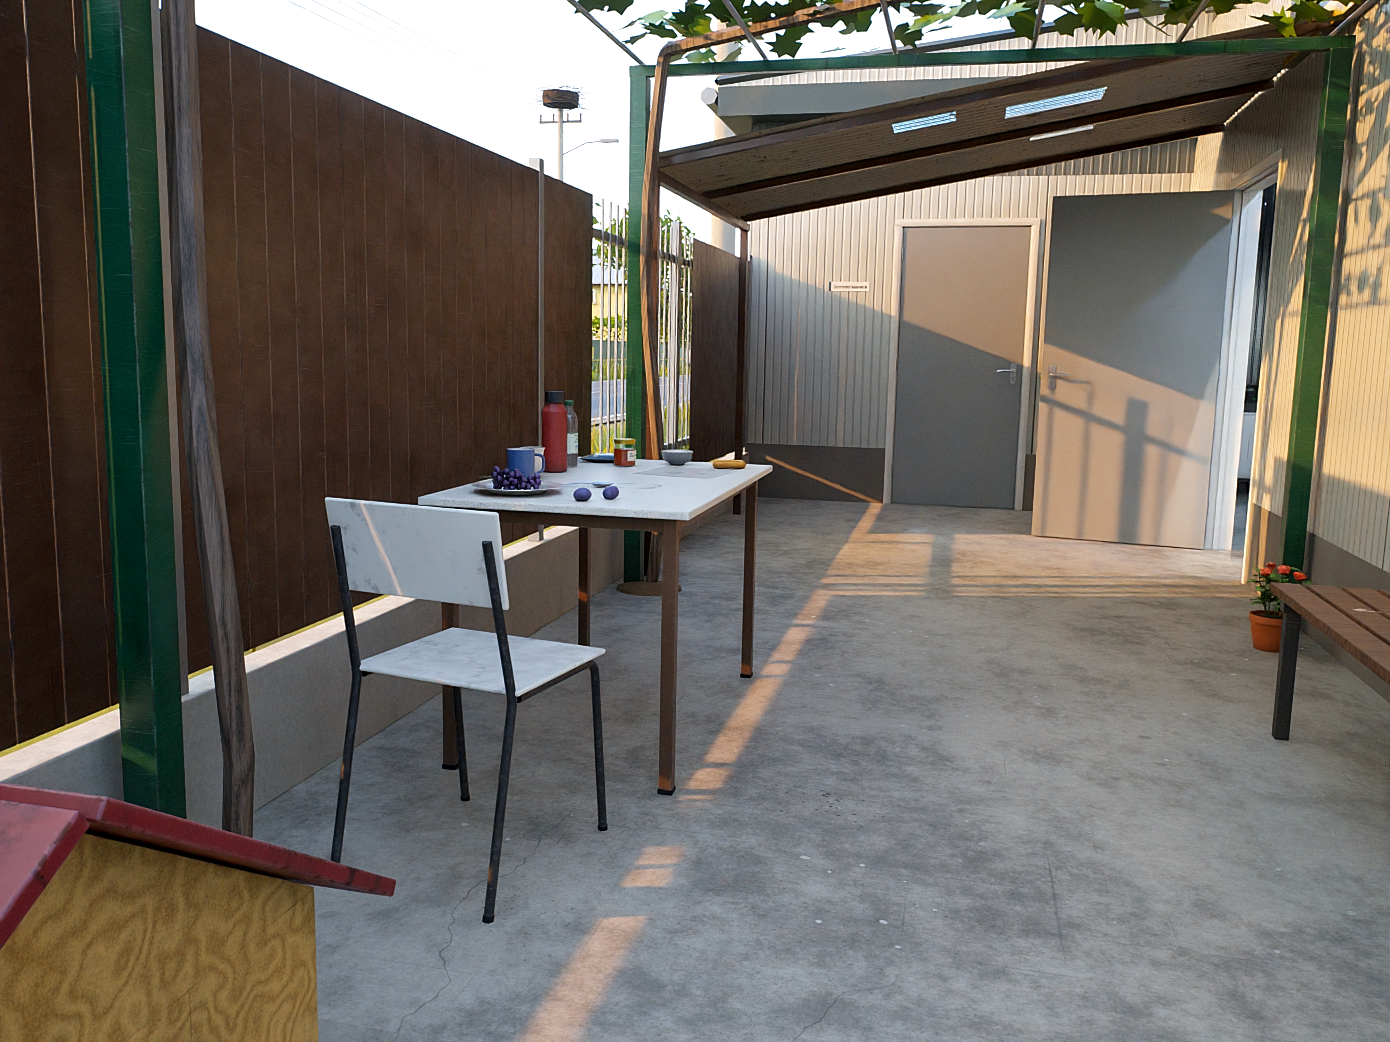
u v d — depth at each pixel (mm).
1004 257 8080
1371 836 2699
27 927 781
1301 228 5086
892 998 1980
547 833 2624
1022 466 8223
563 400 3484
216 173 2492
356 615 3233
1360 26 4432
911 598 5227
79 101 2104
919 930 2216
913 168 6729
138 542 2101
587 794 2858
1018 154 6790
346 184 3007
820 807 2805
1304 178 5082
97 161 2016
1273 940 2205
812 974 2052
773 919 2248
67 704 2153
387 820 2678
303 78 2792
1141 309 6686
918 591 5384
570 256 4705
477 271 3830
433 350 3546
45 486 2073
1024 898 2356
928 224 8164
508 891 2341
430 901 2292
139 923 890
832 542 6725
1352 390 4298
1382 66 4163
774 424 8640
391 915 2233
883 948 2146
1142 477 6795
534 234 4308
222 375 2549
